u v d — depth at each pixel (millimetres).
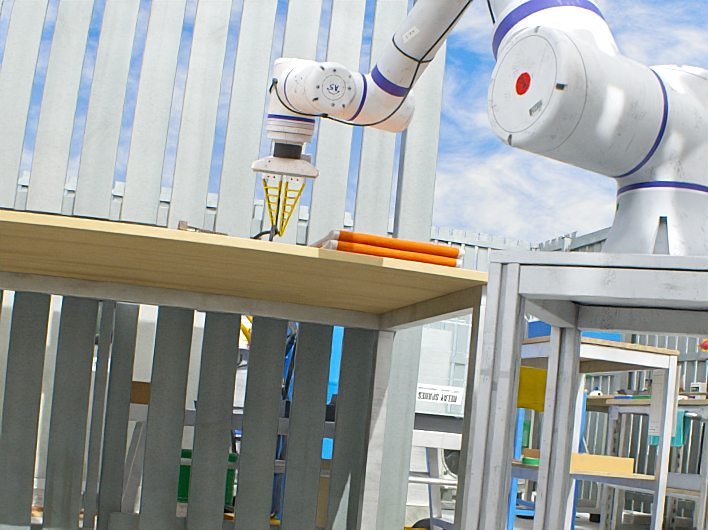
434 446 2748
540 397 3330
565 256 1169
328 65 1790
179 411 2418
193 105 2409
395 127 1930
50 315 4093
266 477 2482
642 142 1169
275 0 2459
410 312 2236
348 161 2524
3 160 2281
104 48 2341
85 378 2352
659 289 1120
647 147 1177
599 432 6943
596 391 5777
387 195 2555
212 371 2439
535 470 2771
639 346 2738
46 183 2313
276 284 2099
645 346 2743
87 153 2339
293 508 2503
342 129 2518
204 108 2417
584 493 7071
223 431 2450
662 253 1220
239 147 2444
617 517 5255
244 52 2441
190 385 4269
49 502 2333
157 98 2383
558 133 1125
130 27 2357
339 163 2518
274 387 2483
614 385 6717
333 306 2403
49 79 2305
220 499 2451
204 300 2344
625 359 2734
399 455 2578
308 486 2513
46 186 2313
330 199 2513
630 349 2739
